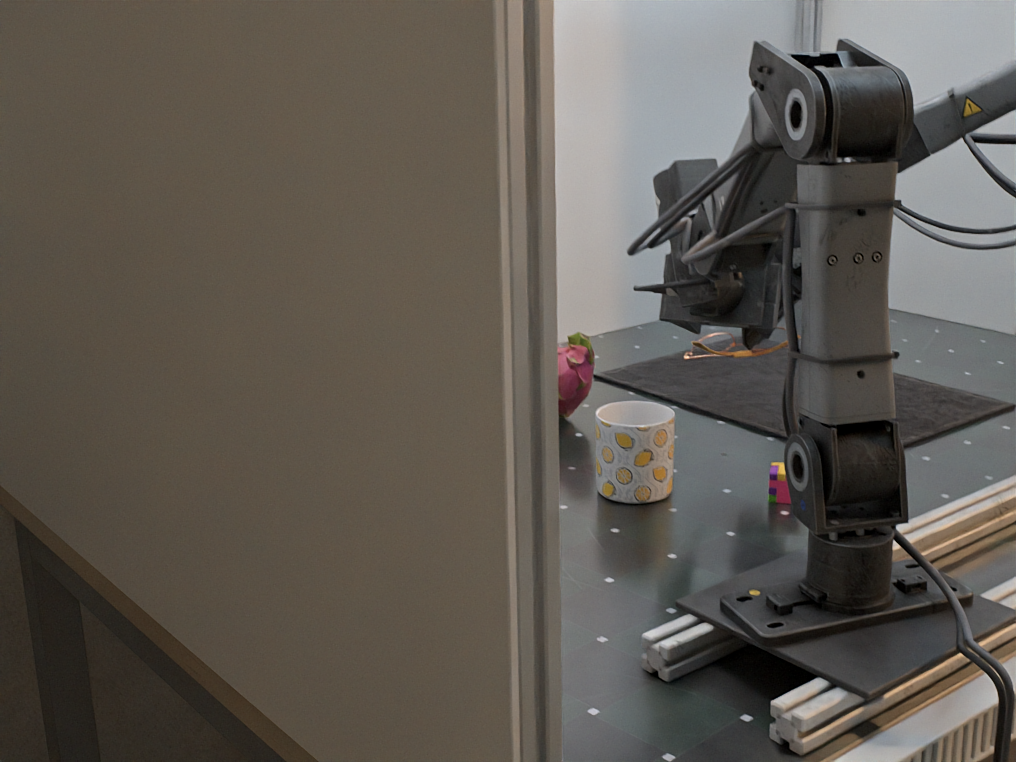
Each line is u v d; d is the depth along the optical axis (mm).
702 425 1567
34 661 1630
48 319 1178
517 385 650
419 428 714
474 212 635
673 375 1750
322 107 729
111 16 935
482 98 613
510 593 678
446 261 662
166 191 918
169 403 990
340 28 698
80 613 1490
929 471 1408
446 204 653
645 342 1926
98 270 1054
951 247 1981
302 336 800
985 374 1741
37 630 1477
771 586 1047
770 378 1729
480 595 699
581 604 1126
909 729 934
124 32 922
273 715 950
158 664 1175
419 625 756
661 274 2028
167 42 870
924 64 1956
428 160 658
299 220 775
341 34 698
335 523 814
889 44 1997
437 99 641
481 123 617
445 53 629
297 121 754
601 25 1847
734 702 969
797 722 895
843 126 933
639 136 1937
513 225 627
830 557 995
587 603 1128
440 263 667
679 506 1330
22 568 1475
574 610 1116
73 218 1077
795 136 960
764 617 997
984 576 1161
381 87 678
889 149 963
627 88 1902
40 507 1315
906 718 951
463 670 728
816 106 926
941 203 1980
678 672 1001
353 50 692
